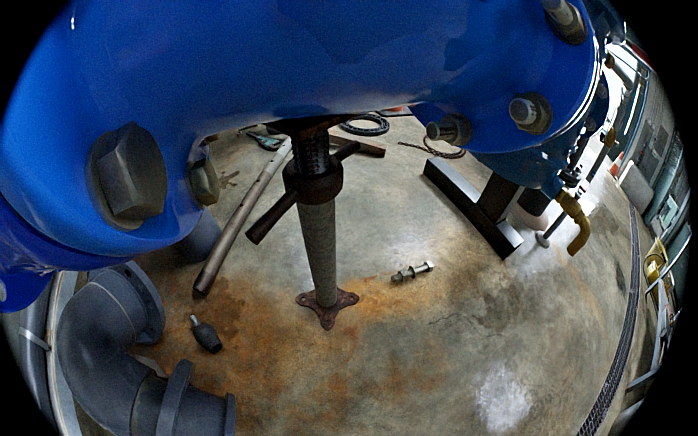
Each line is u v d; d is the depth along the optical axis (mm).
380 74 85
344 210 728
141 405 147
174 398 177
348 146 279
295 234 662
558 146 194
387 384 387
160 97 55
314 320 491
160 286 519
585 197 854
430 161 806
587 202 819
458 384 367
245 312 496
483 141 176
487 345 420
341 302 517
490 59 87
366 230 672
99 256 51
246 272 573
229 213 721
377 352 439
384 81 91
